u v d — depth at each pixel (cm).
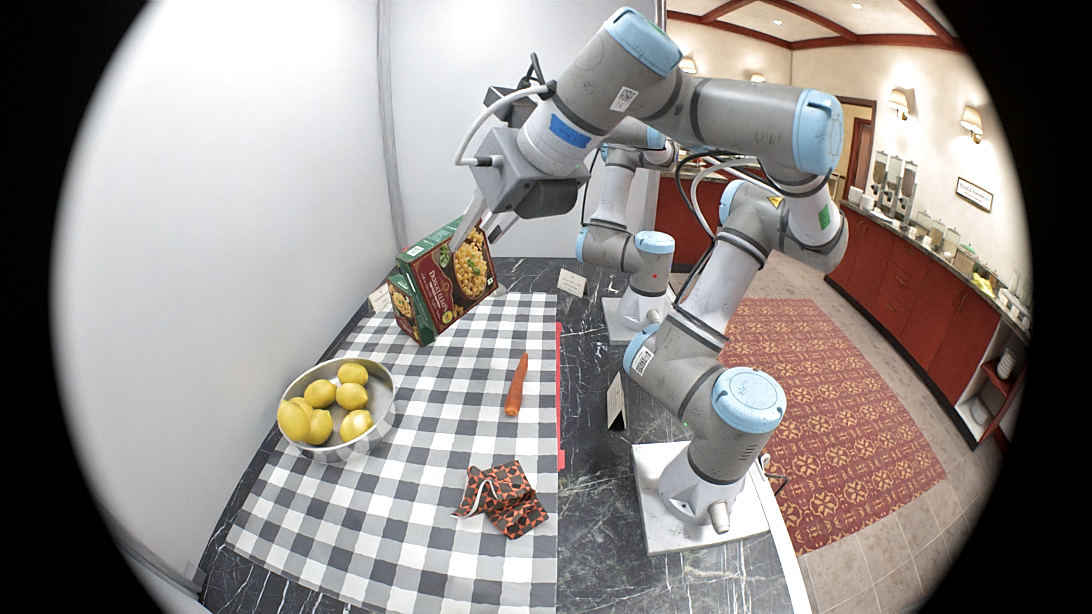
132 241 22.5
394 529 39.3
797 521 101.1
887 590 52.6
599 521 41.9
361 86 78.7
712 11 299.8
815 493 110.3
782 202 35.2
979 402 93.2
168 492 23.6
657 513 40.7
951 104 110.0
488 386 65.8
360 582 31.2
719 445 33.6
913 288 167.1
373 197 95.7
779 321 233.8
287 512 37.8
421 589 32.0
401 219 111.2
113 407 17.6
